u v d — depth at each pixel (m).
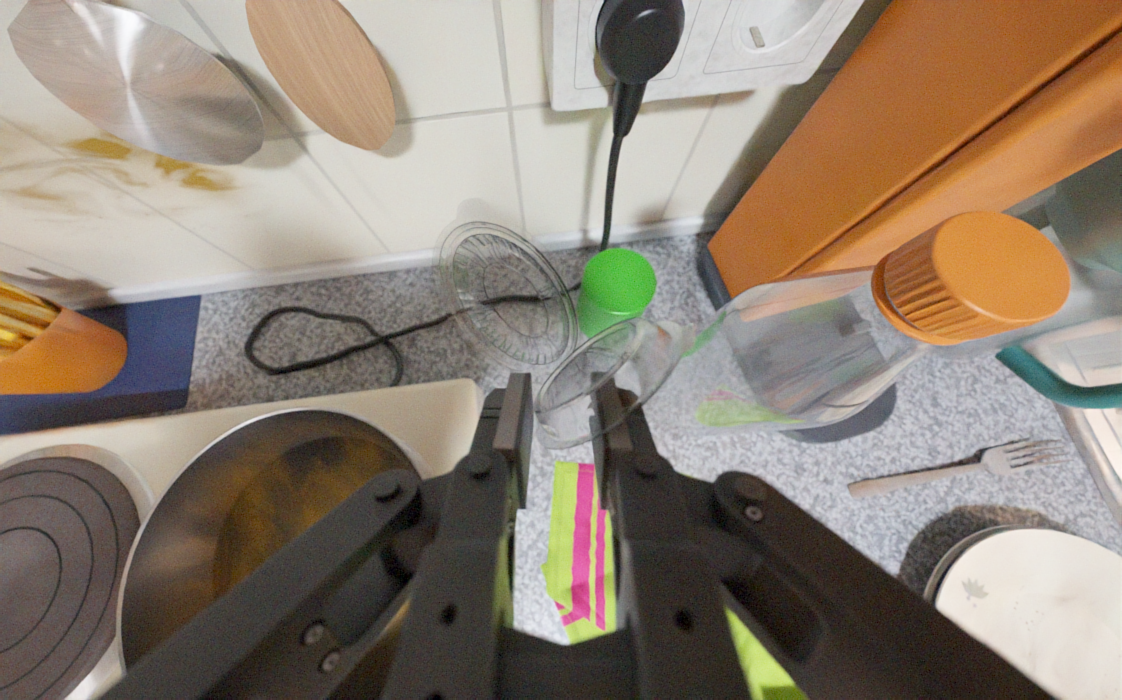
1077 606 0.283
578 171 0.302
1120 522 0.311
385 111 0.186
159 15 0.171
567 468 0.336
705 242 0.401
